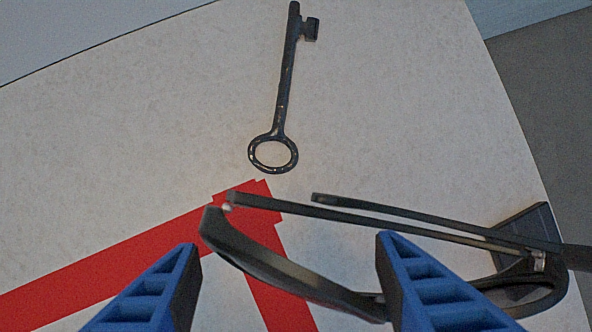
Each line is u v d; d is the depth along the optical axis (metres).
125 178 0.295
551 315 0.325
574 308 0.329
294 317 0.300
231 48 0.313
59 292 0.281
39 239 0.283
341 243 0.310
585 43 1.391
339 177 0.314
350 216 0.147
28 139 0.288
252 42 0.316
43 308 0.278
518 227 0.316
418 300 0.104
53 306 0.280
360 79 0.323
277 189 0.308
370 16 0.329
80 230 0.288
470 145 0.329
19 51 0.258
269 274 0.119
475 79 0.336
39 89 0.293
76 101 0.295
